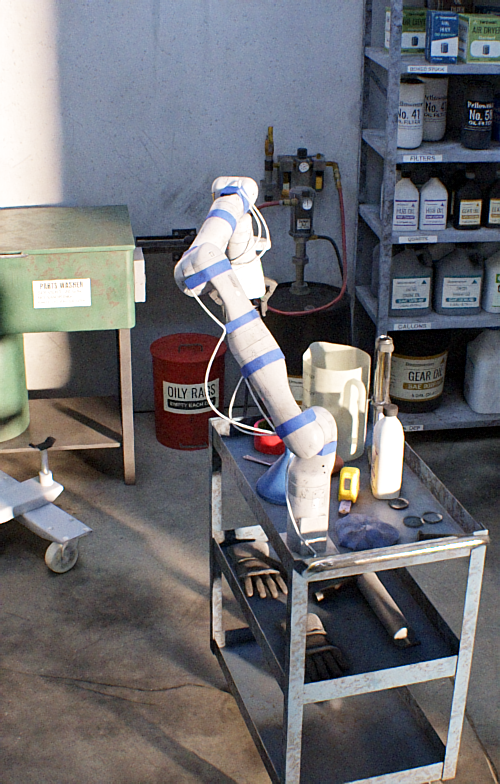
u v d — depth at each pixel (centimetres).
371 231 504.1
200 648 372.2
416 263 470.1
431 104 455.8
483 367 492.1
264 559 327.4
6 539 429.2
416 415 499.4
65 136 469.4
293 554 268.6
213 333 514.0
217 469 326.4
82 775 318.5
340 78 474.5
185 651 370.7
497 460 486.8
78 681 356.2
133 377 517.5
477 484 468.5
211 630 346.6
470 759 324.8
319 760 306.3
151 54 460.3
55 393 515.6
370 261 509.8
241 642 352.8
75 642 374.0
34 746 328.8
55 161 473.1
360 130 479.7
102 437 464.9
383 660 290.1
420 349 486.8
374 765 304.4
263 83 471.3
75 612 388.9
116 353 490.3
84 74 460.0
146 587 402.8
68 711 343.3
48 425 474.0
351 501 290.0
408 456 307.6
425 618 306.1
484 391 496.3
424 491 296.7
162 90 467.0
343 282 463.0
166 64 462.8
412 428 492.4
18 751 326.6
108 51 457.5
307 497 262.6
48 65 456.5
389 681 279.8
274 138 481.5
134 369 515.9
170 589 401.9
